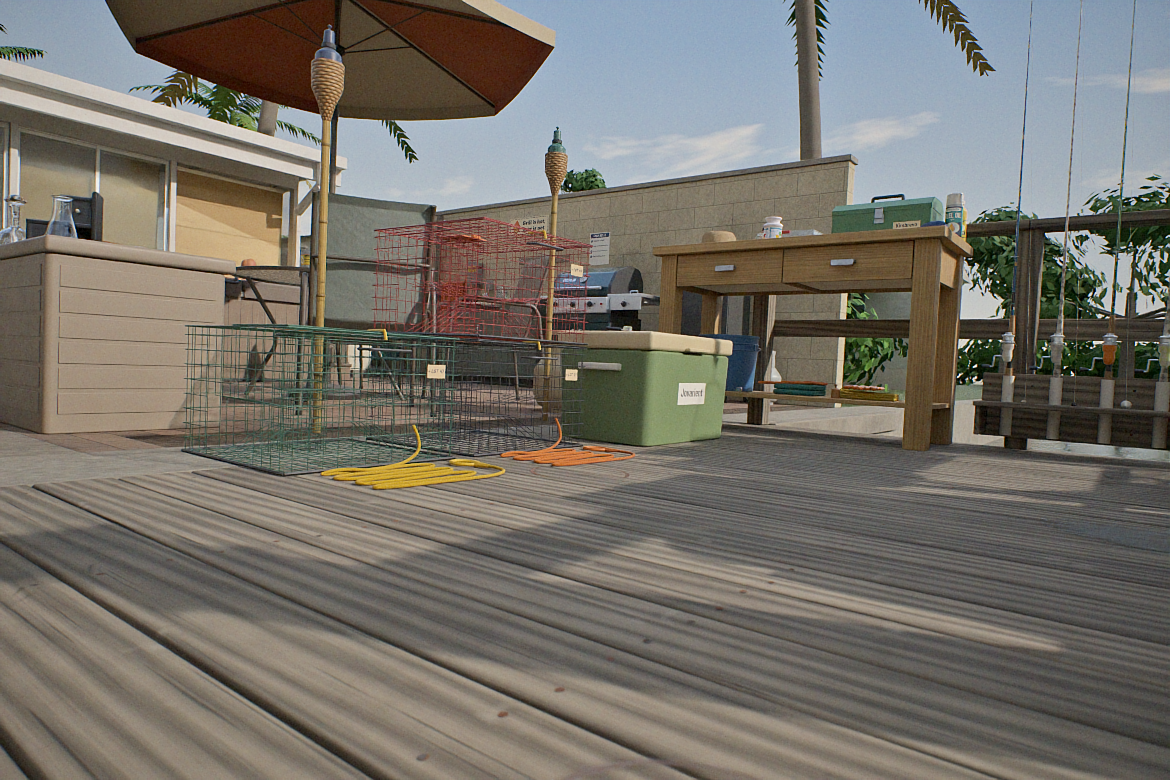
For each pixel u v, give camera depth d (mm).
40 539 1010
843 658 719
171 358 2367
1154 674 714
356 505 1335
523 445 2355
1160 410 2728
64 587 820
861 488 1811
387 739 527
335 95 2440
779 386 3358
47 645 663
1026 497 1790
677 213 7090
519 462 2004
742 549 1138
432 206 3292
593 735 546
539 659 681
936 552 1178
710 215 6869
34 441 1965
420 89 5215
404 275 3368
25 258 2199
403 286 3383
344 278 3278
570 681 637
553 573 970
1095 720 610
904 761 530
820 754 534
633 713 584
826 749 542
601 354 2602
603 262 7632
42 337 2106
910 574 1038
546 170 3375
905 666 706
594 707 591
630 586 922
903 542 1239
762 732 563
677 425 2661
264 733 528
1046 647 774
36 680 594
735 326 6267
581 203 7822
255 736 523
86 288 2167
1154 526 1486
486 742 529
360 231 3233
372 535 1120
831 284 3249
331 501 1361
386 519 1233
